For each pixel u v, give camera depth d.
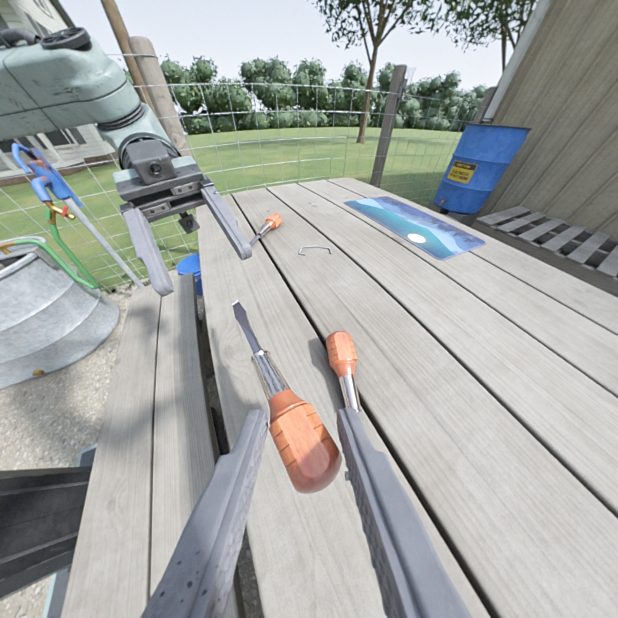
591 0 1.051
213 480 0.060
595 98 1.188
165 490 0.343
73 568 0.265
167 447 0.395
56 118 0.156
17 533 0.265
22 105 0.143
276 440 0.093
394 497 0.052
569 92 1.279
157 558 0.278
